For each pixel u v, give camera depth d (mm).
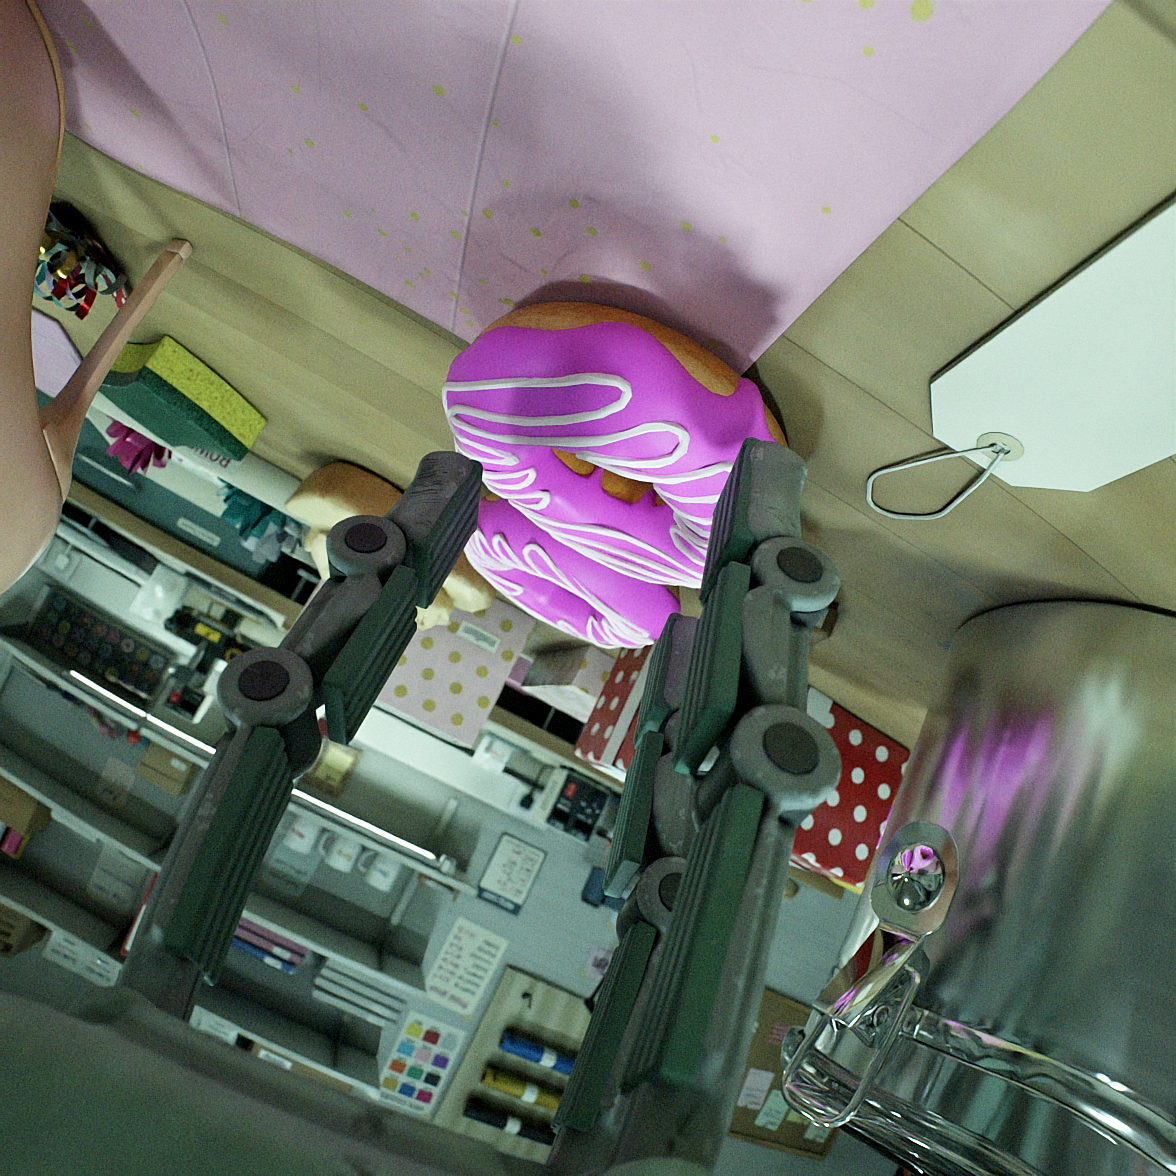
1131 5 85
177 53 159
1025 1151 149
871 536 230
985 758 204
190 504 1692
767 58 107
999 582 220
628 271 171
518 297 199
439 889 2330
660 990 90
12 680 2054
